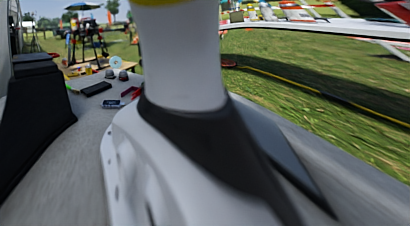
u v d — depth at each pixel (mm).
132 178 120
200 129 88
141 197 119
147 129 119
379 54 1996
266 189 85
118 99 333
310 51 1883
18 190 165
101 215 137
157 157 103
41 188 159
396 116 1063
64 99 228
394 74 1545
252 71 1287
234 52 1882
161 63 120
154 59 127
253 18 1111
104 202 140
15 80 176
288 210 87
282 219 85
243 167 85
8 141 162
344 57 1805
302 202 155
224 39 2912
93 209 139
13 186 166
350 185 175
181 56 108
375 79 1435
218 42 113
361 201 168
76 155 172
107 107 284
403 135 962
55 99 214
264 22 1030
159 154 103
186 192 89
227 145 86
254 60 1522
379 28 865
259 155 91
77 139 190
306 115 925
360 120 984
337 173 180
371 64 1708
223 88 109
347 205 163
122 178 125
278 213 85
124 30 1320
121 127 151
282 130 202
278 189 89
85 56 3913
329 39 2460
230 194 86
